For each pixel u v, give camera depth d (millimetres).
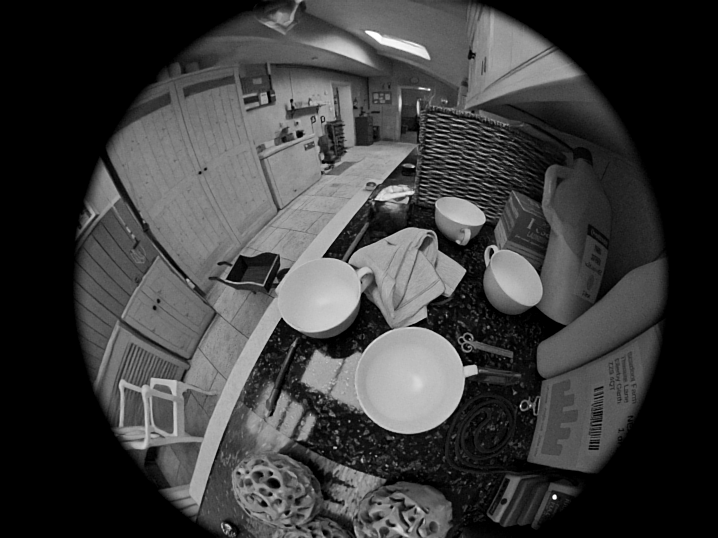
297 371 212
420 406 167
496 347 213
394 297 243
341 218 507
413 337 188
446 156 307
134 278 429
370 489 113
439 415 132
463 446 137
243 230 1677
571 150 128
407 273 270
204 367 945
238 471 70
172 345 763
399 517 51
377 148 4057
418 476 122
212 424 174
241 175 1368
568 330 136
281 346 233
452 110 217
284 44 559
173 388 477
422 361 200
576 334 117
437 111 231
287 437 154
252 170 1471
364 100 3645
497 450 123
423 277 265
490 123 209
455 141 269
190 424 601
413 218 401
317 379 206
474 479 103
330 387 200
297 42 599
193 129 594
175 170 650
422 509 57
